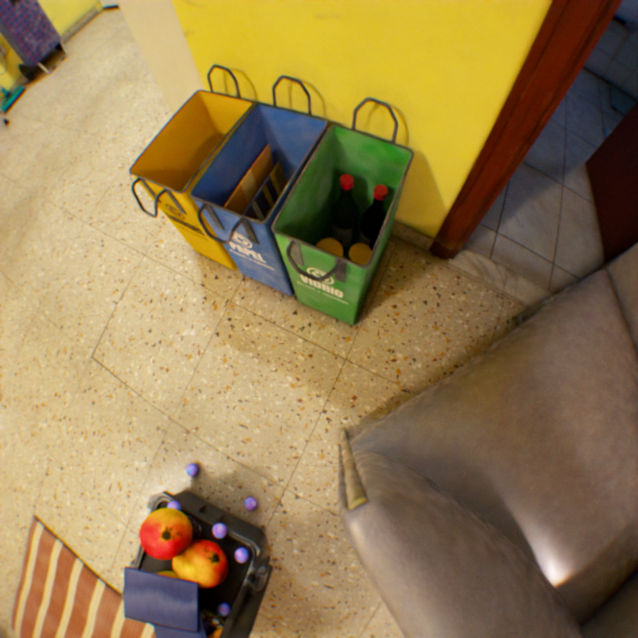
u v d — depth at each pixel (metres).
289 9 0.462
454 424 0.438
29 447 0.852
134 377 0.922
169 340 0.952
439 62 0.453
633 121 0.778
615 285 0.497
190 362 0.932
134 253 1.040
